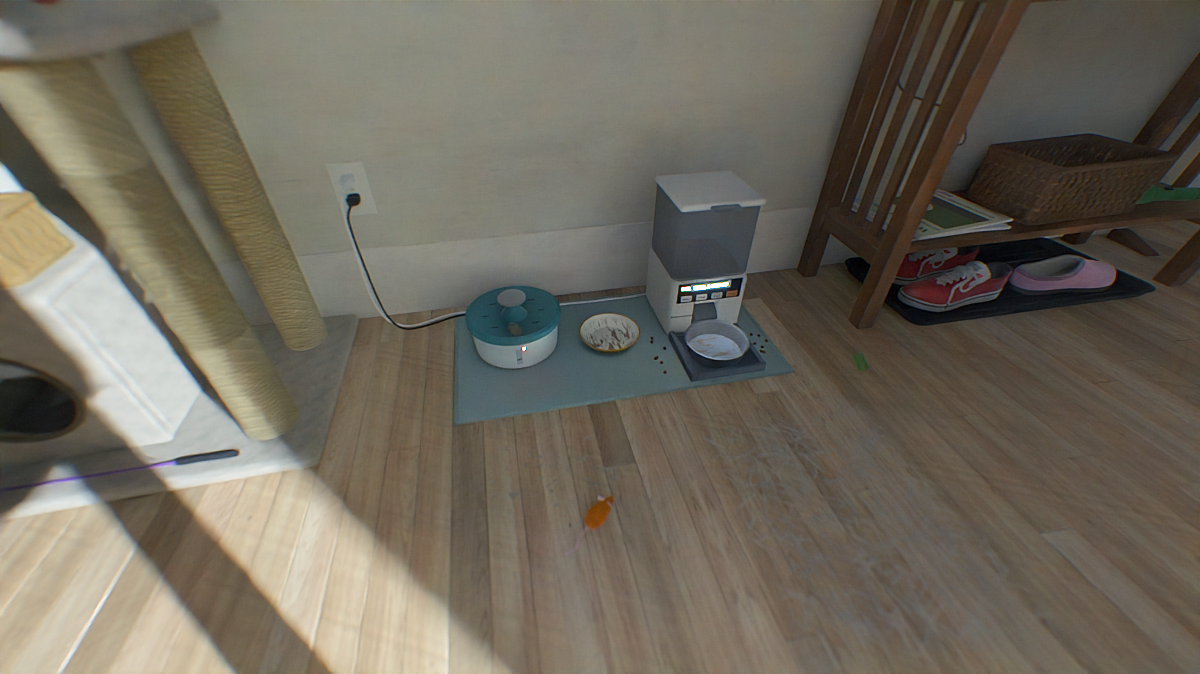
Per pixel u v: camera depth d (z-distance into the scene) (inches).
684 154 44.22
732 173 41.85
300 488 32.27
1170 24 46.65
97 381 29.99
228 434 34.36
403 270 44.93
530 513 30.87
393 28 34.08
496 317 41.57
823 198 48.00
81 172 22.20
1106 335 45.21
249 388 31.27
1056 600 27.12
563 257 47.62
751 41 39.47
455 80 36.79
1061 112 49.96
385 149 38.75
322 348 41.71
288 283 37.93
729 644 25.10
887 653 24.90
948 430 36.26
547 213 45.02
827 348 43.64
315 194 39.75
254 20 32.43
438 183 41.26
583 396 38.70
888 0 38.01
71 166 22.00
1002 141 50.59
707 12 37.52
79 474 31.95
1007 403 38.46
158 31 23.59
